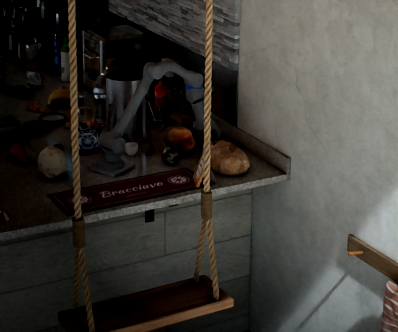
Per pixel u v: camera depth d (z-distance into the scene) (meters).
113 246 3.609
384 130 3.142
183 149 3.782
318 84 3.450
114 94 3.857
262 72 3.788
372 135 3.202
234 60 3.932
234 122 4.025
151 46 4.690
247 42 3.865
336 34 3.316
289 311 3.829
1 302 3.360
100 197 3.325
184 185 3.489
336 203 3.439
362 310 3.373
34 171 3.544
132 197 3.344
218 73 4.100
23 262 3.380
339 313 3.507
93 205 3.249
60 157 3.457
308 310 3.698
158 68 3.645
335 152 3.406
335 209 3.449
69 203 3.252
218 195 3.865
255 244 4.010
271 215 3.861
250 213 3.995
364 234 3.309
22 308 3.421
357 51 3.221
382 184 3.185
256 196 3.951
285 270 3.817
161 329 3.851
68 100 4.441
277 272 3.876
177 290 3.286
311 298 3.668
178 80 4.461
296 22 3.529
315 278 3.625
